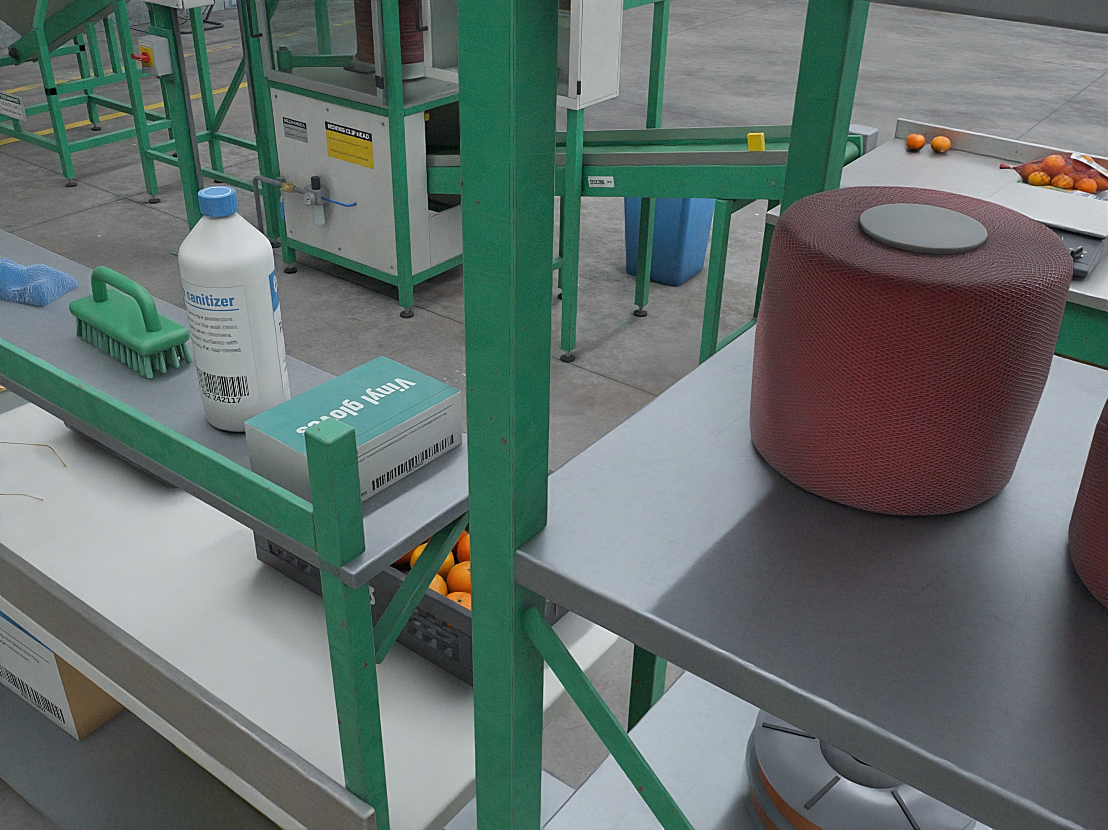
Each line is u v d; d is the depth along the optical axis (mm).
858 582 697
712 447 833
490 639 774
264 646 1343
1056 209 2624
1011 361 695
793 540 734
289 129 4066
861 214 760
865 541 735
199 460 963
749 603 678
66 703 1927
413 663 1323
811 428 748
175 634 1358
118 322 1169
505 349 643
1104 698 614
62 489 1622
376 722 1009
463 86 579
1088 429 868
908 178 3087
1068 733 591
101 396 1037
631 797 1036
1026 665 635
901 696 612
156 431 991
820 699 609
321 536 889
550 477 793
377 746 1024
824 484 762
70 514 1568
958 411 704
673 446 833
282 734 1222
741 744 1095
